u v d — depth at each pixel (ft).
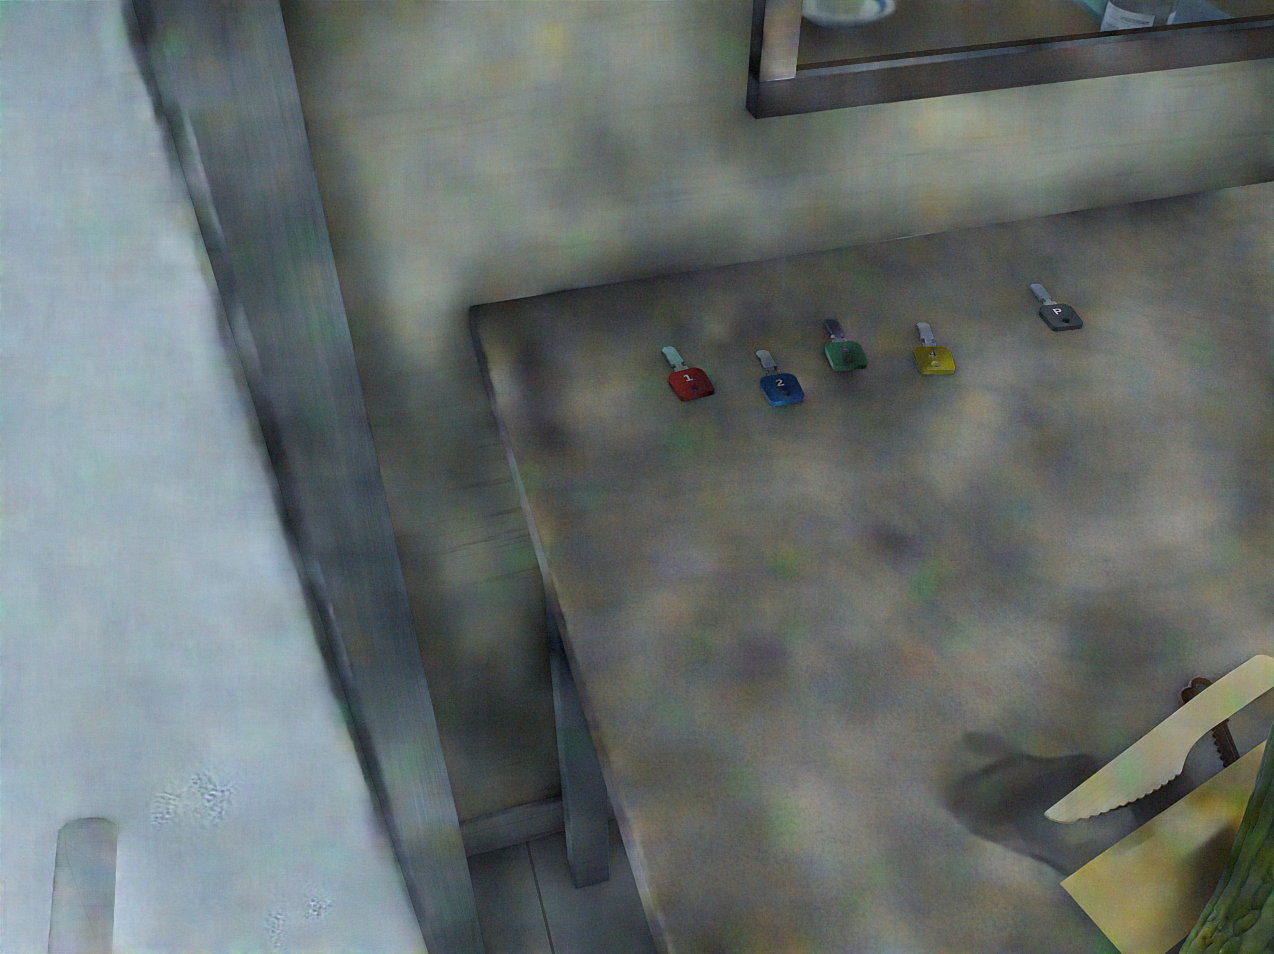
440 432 2.661
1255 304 2.419
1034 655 1.709
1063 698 1.650
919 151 2.503
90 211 0.413
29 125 0.385
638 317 2.364
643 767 1.562
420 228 2.276
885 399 2.166
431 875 1.207
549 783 3.889
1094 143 2.632
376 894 0.821
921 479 2.000
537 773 3.822
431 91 2.085
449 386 2.575
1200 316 2.383
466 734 3.542
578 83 2.159
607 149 2.276
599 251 2.440
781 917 1.402
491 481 2.819
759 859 1.460
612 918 3.861
